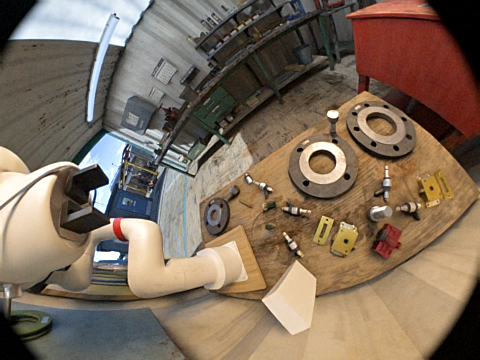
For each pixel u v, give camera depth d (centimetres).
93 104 64.2
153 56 77.6
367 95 14.0
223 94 112.8
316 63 78.9
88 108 60.4
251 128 159.7
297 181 25.2
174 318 13.5
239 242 30.5
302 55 79.5
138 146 192.0
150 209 541.1
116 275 29.9
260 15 46.5
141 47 59.7
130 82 93.0
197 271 19.0
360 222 13.1
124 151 562.1
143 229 17.3
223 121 160.4
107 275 28.0
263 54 105.2
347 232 13.8
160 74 102.6
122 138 161.8
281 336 6.7
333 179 18.9
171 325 10.8
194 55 95.9
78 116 51.2
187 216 203.1
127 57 61.5
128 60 65.7
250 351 5.2
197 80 130.0
